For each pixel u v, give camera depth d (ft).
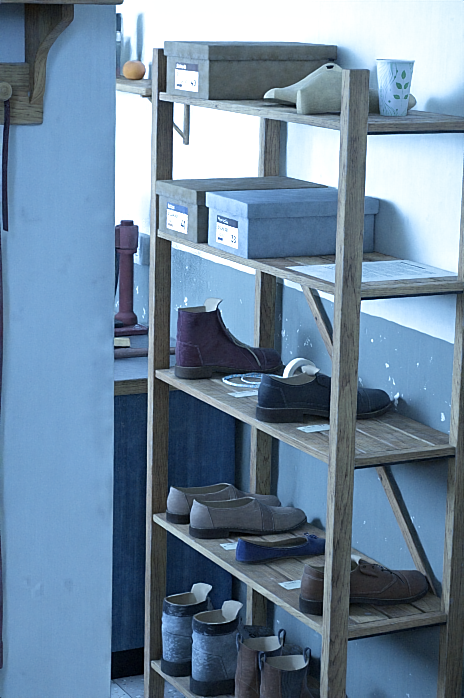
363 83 10.825
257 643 13.147
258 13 14.131
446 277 11.621
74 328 7.404
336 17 13.040
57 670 7.687
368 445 11.673
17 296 7.256
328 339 13.384
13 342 7.288
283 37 13.790
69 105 7.195
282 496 14.386
